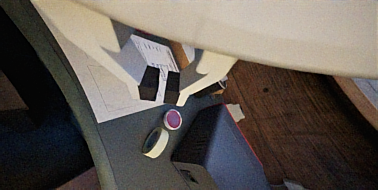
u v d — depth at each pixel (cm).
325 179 54.6
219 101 60.0
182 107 33.6
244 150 32.9
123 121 19.7
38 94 64.7
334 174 52.8
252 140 66.3
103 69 20.3
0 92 33.9
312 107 49.8
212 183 18.9
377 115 41.2
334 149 50.5
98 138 16.9
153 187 20.0
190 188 24.9
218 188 18.1
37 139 60.0
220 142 23.9
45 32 17.5
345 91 42.2
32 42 17.0
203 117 33.2
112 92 20.0
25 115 41.8
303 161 56.3
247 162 31.2
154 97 6.2
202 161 18.2
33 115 61.6
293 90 51.2
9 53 46.6
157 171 21.3
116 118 19.1
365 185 50.1
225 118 30.9
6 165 55.0
